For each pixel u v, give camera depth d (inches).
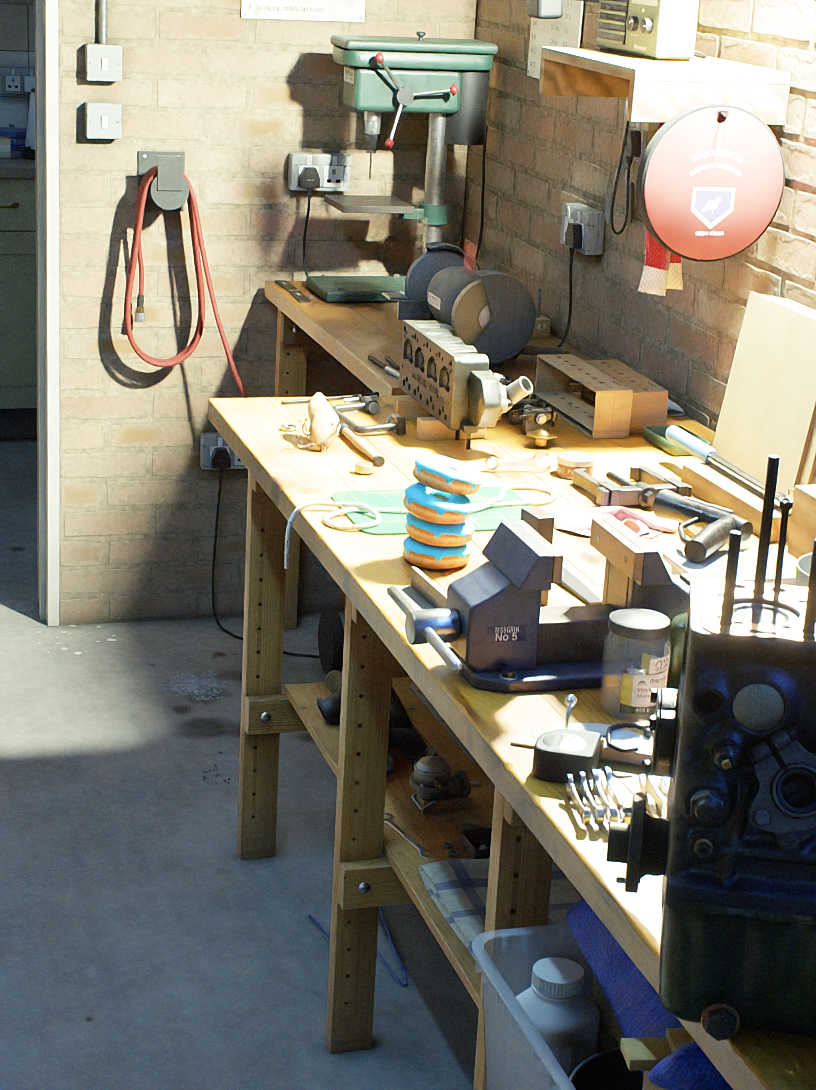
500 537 96.49
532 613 94.23
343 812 121.97
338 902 123.49
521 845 94.21
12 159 254.79
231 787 164.00
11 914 142.06
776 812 62.65
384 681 120.01
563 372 144.65
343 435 137.51
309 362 196.56
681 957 65.49
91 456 193.19
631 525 118.73
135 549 197.37
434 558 110.04
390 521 118.51
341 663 186.60
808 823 62.52
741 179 131.30
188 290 190.88
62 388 190.34
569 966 91.92
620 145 158.87
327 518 117.97
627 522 118.82
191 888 147.09
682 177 130.07
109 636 195.54
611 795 82.25
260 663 147.16
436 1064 126.57
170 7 182.43
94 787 162.67
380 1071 125.49
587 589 107.97
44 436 193.13
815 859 63.55
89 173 184.93
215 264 190.84
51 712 176.90
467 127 182.55
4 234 251.66
